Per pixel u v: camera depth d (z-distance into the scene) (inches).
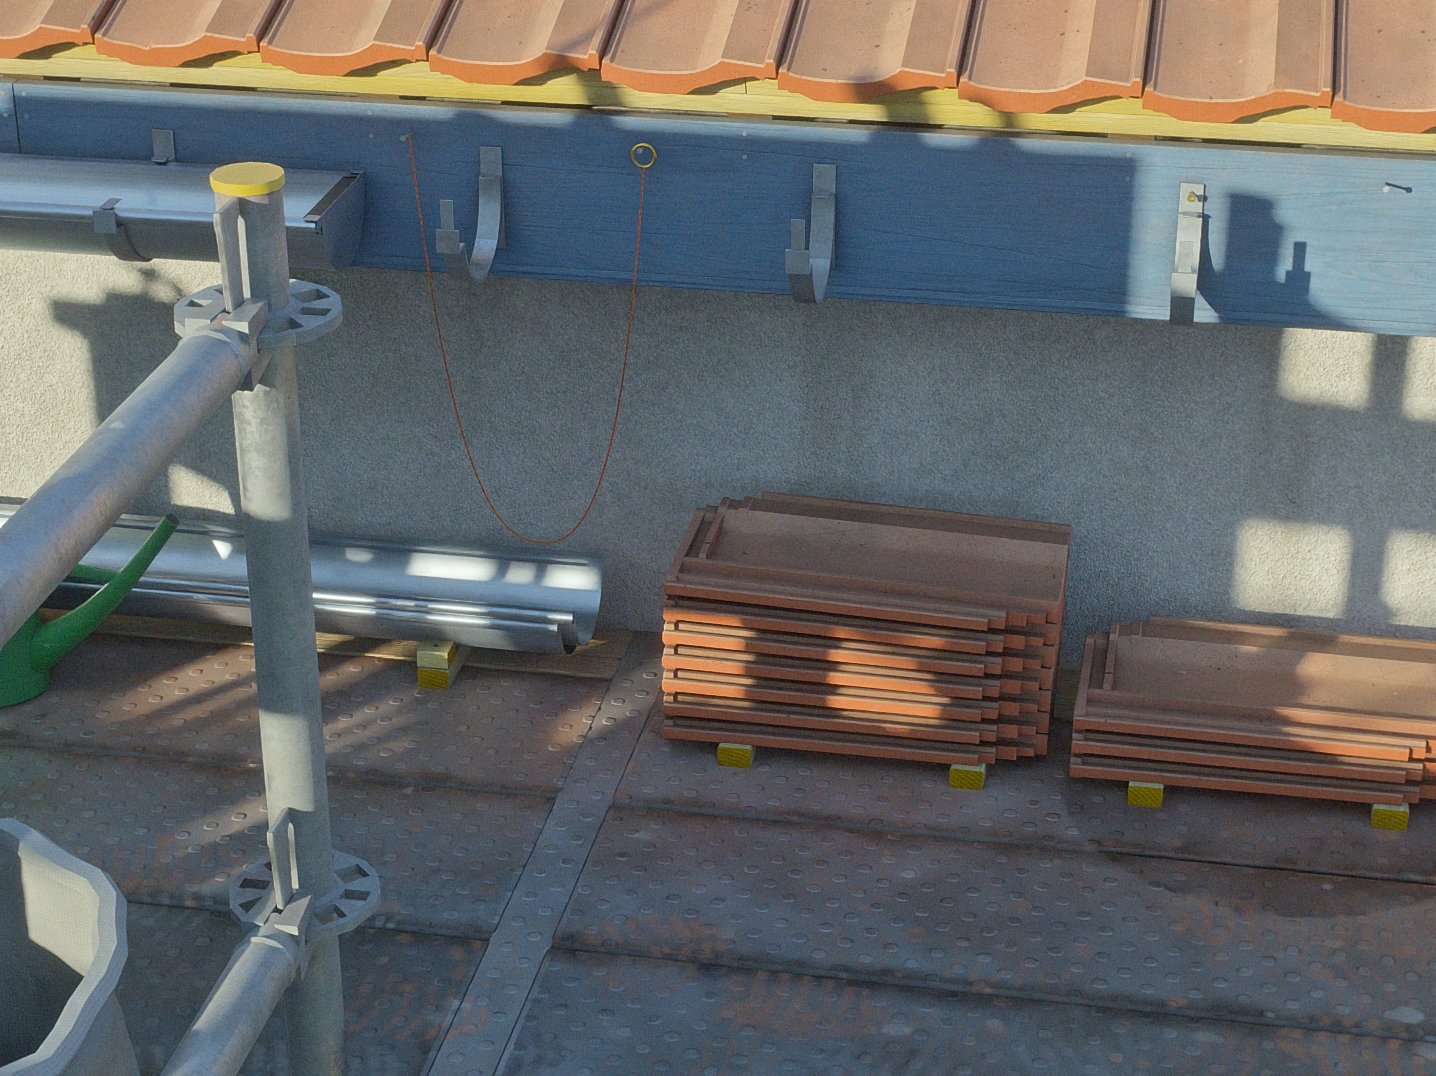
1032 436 134.09
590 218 121.58
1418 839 123.58
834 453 136.51
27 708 134.82
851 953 115.60
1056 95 113.89
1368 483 131.82
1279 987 113.29
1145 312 118.49
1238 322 117.94
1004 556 129.51
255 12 120.96
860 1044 109.84
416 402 139.74
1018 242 118.28
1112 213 116.92
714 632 127.65
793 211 119.62
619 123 119.40
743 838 123.82
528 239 122.58
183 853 122.82
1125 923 117.57
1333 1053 109.22
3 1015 87.13
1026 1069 108.33
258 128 122.76
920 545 130.22
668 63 117.08
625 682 137.04
